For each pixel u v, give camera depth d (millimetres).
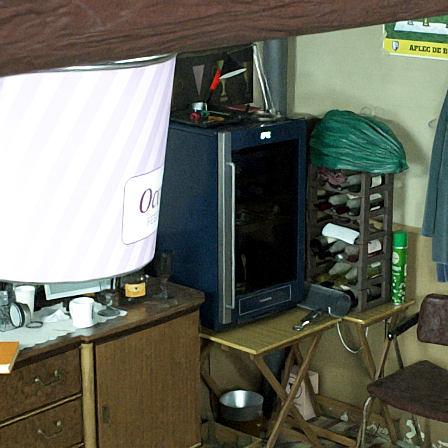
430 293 5519
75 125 970
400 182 5512
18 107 961
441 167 5164
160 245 5269
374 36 5454
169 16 549
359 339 5854
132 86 986
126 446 4786
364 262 5324
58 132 969
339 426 5956
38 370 4434
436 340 5386
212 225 4989
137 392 4775
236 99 5681
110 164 996
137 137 1007
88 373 4579
